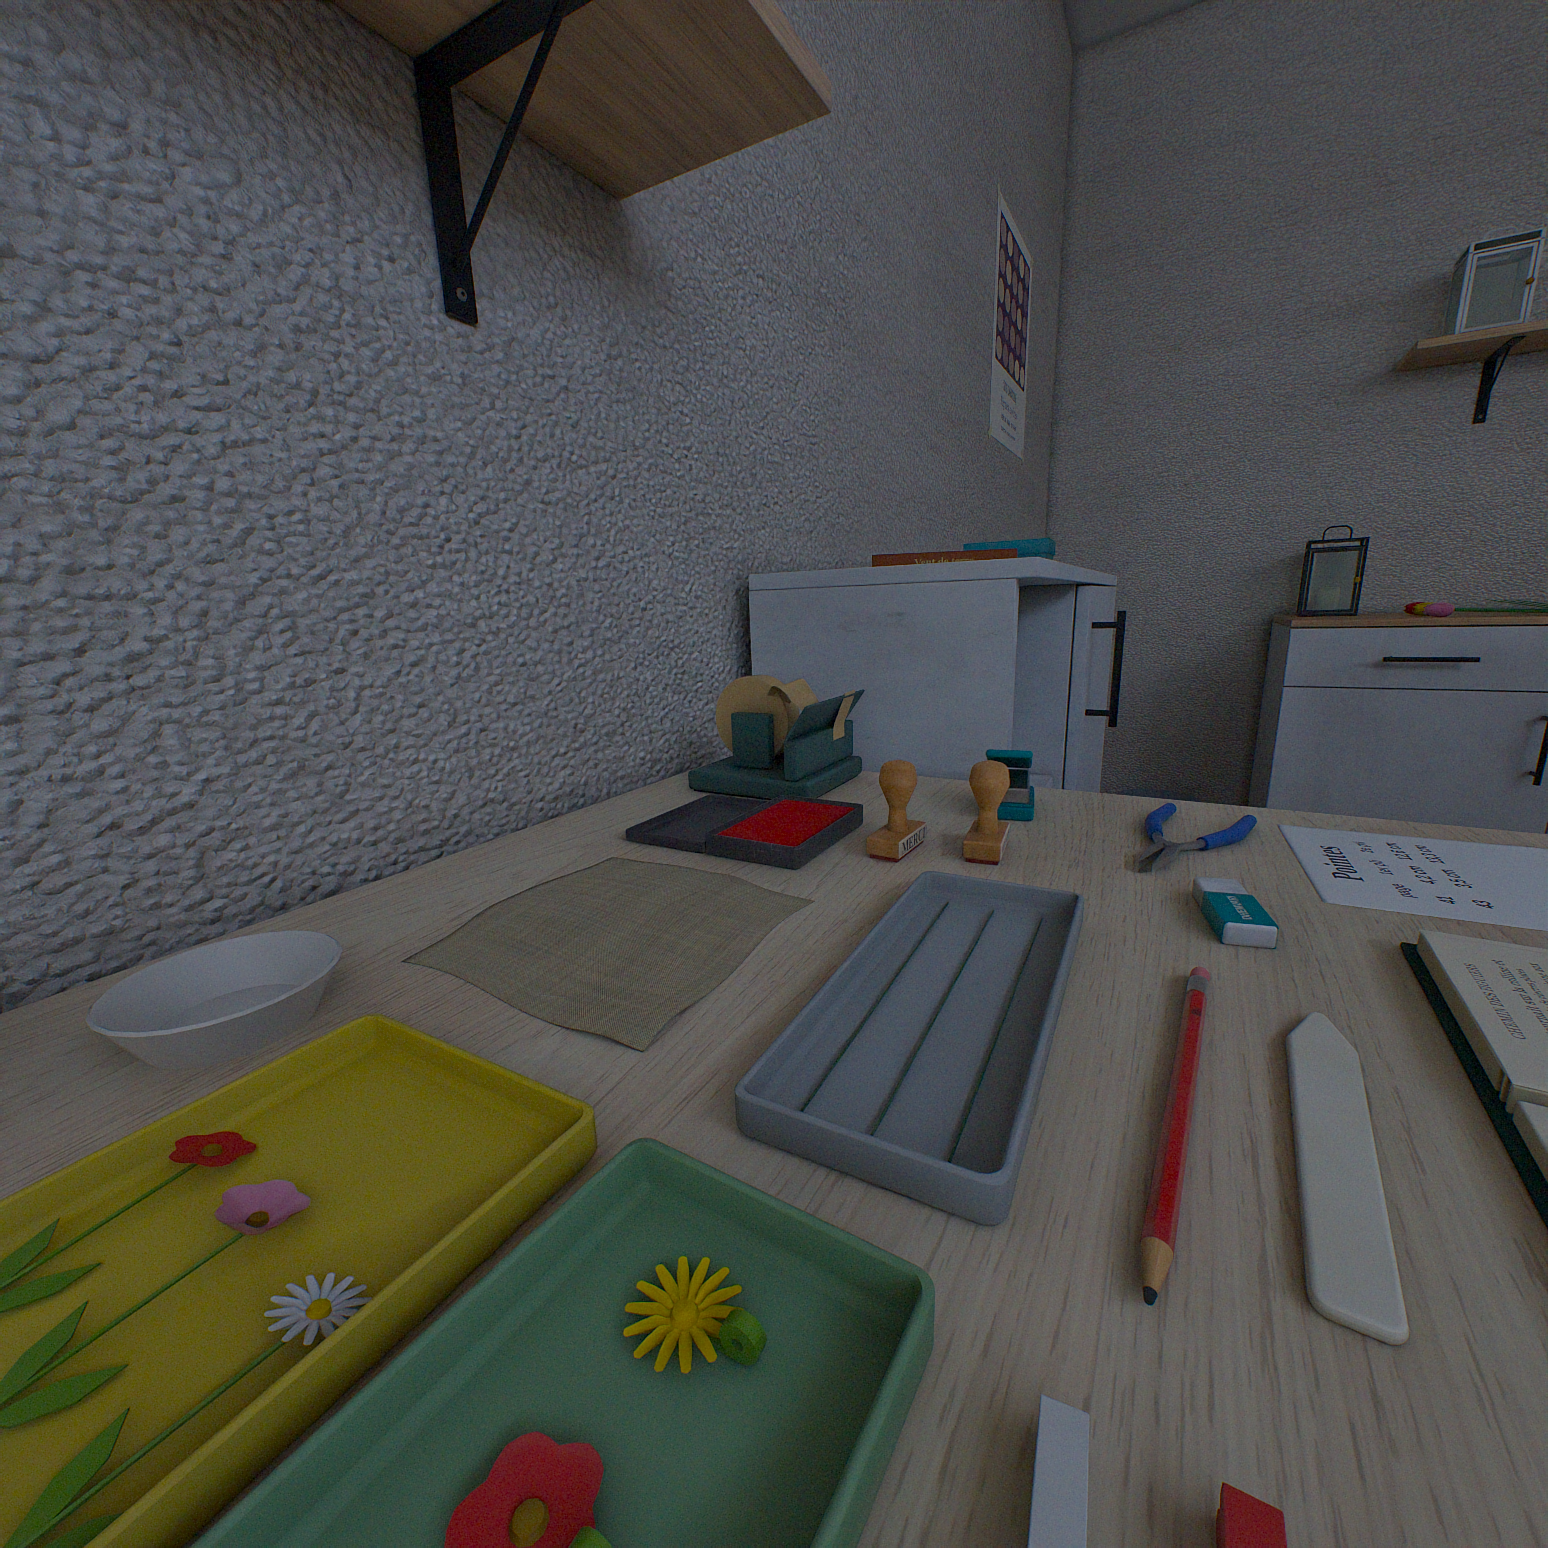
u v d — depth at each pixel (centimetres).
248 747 39.5
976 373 154.1
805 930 36.3
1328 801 181.1
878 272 105.6
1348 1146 20.5
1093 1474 13.4
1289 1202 19.2
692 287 68.9
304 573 41.1
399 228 44.0
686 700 74.2
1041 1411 13.6
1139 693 239.1
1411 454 192.9
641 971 32.2
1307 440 203.1
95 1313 16.9
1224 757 230.9
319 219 40.1
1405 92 178.7
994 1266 17.7
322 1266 17.9
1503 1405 14.3
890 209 107.3
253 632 39.2
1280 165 193.1
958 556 88.4
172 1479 12.5
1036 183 185.2
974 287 147.2
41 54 30.3
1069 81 208.7
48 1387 15.1
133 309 33.6
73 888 33.6
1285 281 197.8
